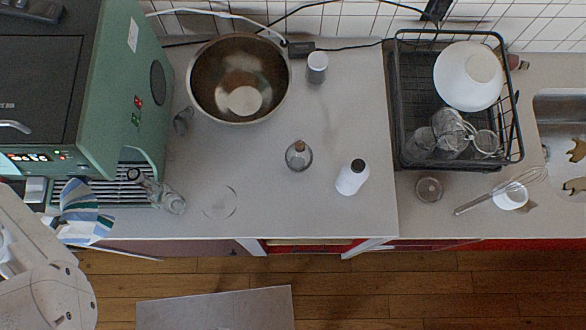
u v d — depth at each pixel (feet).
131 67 2.682
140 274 6.064
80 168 2.219
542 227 3.577
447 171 3.565
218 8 3.512
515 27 3.815
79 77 2.158
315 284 6.078
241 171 3.436
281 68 3.464
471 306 6.028
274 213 3.322
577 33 3.916
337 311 5.957
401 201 3.625
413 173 3.718
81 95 2.123
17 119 2.067
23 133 2.042
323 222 3.307
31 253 1.740
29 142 2.027
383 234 3.286
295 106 3.657
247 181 3.408
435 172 3.726
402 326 5.911
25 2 2.246
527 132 3.887
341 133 3.578
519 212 3.618
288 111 3.638
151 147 3.073
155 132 3.168
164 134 3.400
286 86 3.413
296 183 3.413
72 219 2.113
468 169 3.579
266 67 3.613
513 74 4.102
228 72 3.655
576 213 3.628
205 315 3.068
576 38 3.996
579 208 3.644
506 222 3.585
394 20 3.697
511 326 5.947
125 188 3.308
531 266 6.246
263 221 3.297
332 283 6.089
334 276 6.124
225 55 3.543
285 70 3.393
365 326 5.898
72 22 2.283
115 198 3.278
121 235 3.231
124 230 3.245
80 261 6.106
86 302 1.413
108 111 2.335
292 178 3.427
